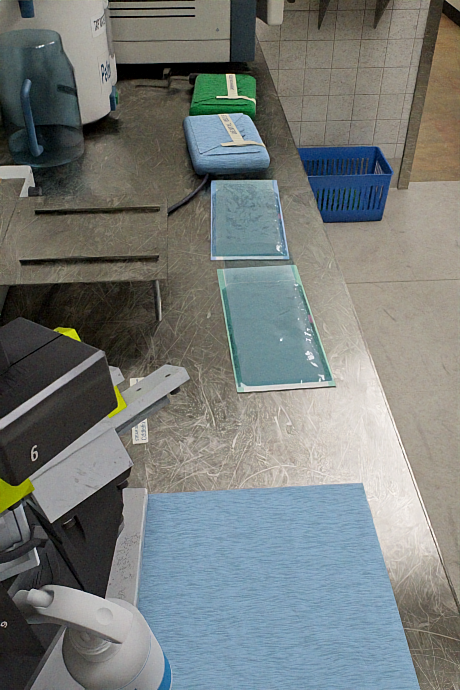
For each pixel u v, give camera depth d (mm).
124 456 291
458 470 1820
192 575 575
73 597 285
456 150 3417
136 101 1433
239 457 676
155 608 552
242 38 1546
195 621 543
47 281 788
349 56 2697
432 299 2426
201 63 1630
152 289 900
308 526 613
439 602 557
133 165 1193
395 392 2053
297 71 2721
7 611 280
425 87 2787
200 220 1043
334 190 2913
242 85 1404
